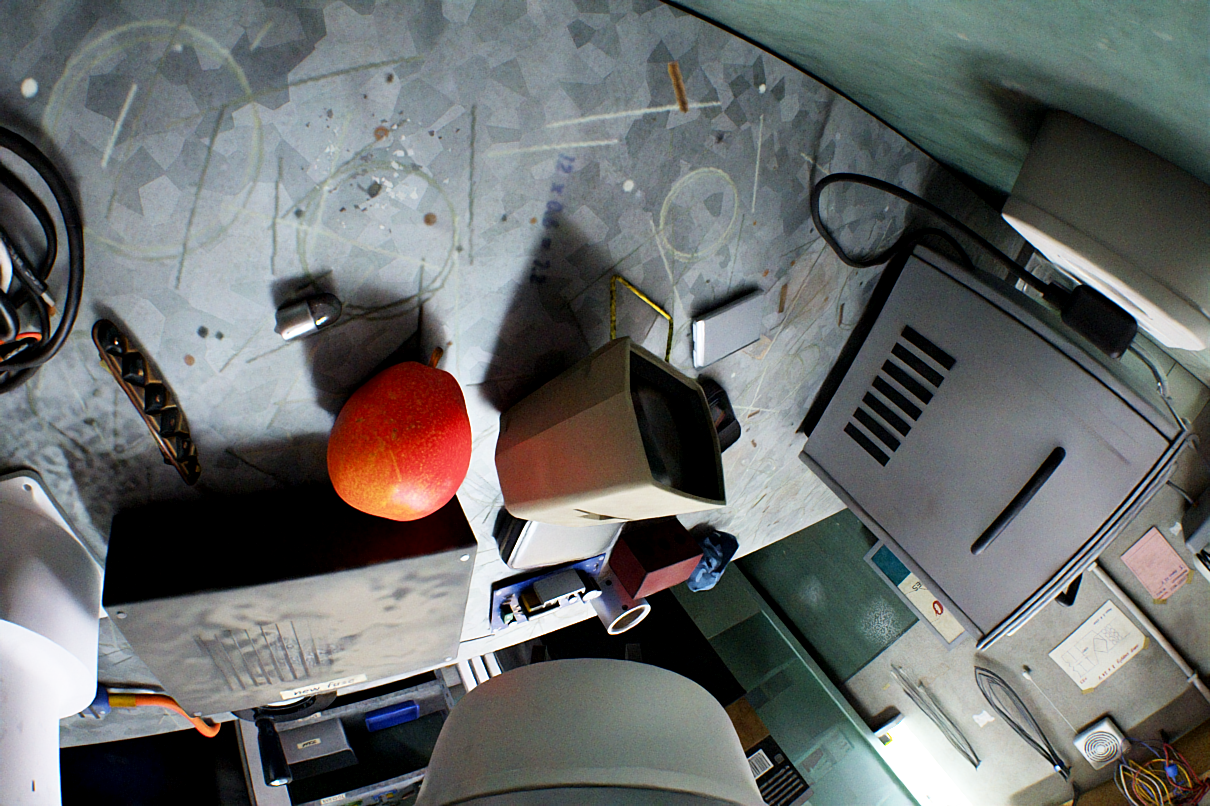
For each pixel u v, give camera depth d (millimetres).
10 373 127
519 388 308
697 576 601
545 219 243
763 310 385
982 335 371
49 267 119
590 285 285
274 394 221
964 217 469
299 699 361
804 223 343
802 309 413
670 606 1860
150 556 187
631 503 254
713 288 340
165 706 284
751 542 739
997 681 1405
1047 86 96
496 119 196
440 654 340
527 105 198
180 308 169
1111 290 141
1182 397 879
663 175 260
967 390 390
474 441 316
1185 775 650
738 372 423
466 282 243
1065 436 319
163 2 95
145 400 167
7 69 69
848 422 501
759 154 281
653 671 111
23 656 124
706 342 360
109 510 194
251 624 217
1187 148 67
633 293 306
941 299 398
